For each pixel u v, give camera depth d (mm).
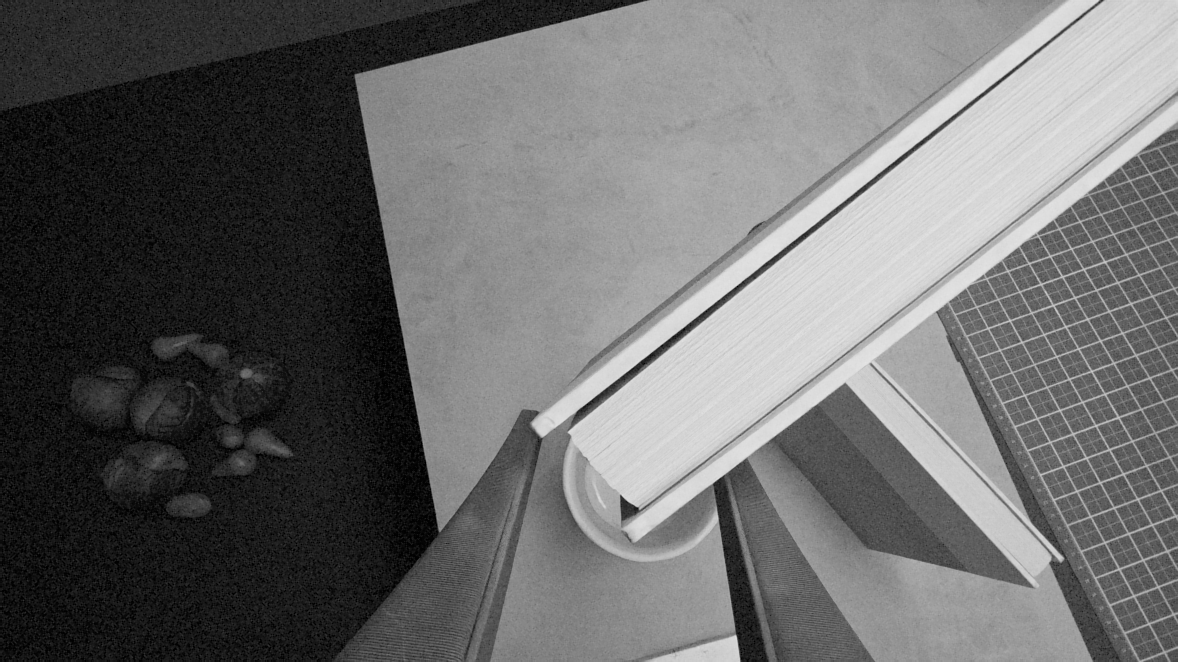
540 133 716
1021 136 96
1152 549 568
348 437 1570
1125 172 666
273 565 1496
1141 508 578
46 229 1768
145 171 1803
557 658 570
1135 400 603
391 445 1559
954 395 616
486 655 77
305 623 1458
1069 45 96
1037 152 96
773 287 98
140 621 1476
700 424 98
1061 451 594
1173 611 554
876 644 561
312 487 1541
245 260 1713
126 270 1722
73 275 1725
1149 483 583
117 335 1672
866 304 97
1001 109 96
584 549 594
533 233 683
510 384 640
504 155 711
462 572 81
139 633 1469
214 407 1544
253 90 1860
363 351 1628
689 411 99
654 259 669
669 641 569
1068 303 632
